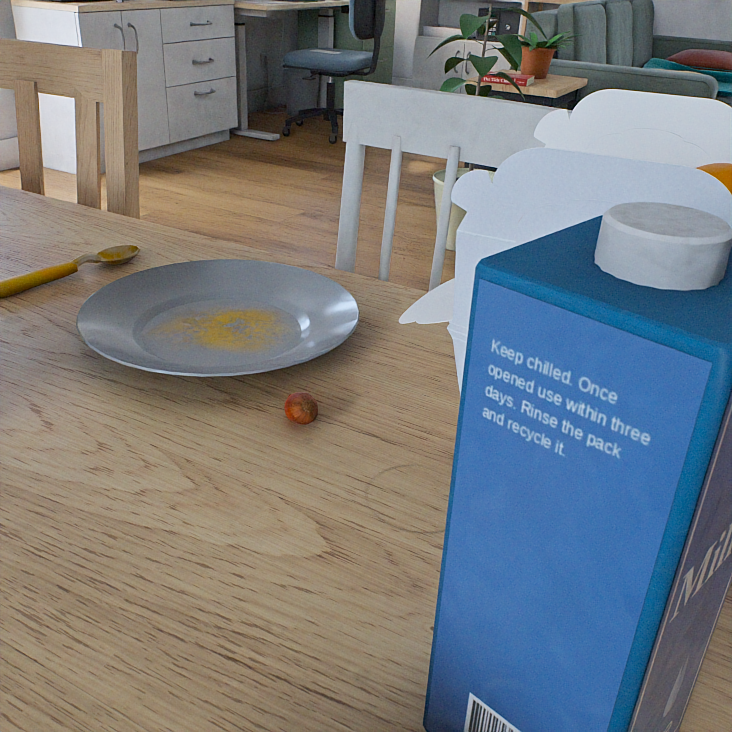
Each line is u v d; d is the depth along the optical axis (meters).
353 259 1.038
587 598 0.212
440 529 0.393
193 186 3.613
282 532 0.386
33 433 0.454
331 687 0.307
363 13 4.198
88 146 1.189
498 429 0.215
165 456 0.439
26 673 0.307
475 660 0.255
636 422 0.184
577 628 0.218
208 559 0.367
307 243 2.987
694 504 0.184
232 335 0.566
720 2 4.759
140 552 0.370
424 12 5.422
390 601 0.349
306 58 4.355
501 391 0.210
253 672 0.312
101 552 0.369
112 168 1.166
